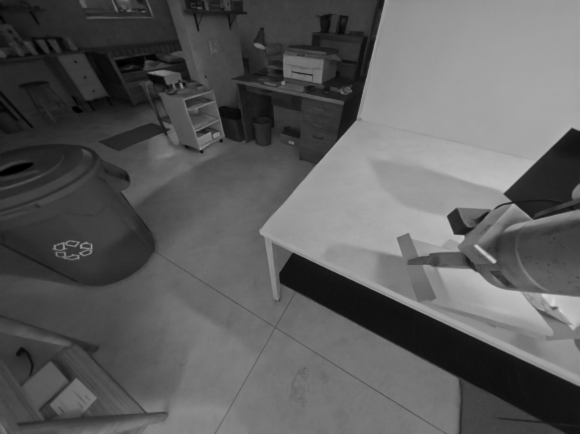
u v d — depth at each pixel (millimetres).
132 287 1280
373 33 2626
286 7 3129
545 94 1008
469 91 1133
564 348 501
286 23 3266
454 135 1298
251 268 1408
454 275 520
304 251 677
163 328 1127
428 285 458
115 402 796
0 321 680
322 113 1916
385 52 1193
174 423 873
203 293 1273
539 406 785
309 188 911
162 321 1152
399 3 1041
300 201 847
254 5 3313
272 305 1239
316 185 928
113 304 1204
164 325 1138
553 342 510
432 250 573
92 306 1191
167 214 1731
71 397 799
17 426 379
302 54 1892
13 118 2612
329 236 723
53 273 1322
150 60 3743
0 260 1369
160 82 2230
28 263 1363
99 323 1130
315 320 1190
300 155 2362
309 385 982
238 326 1150
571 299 592
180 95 2031
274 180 2132
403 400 956
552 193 764
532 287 246
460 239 738
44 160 921
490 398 967
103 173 1018
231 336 1114
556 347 502
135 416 708
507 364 880
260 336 1120
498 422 910
